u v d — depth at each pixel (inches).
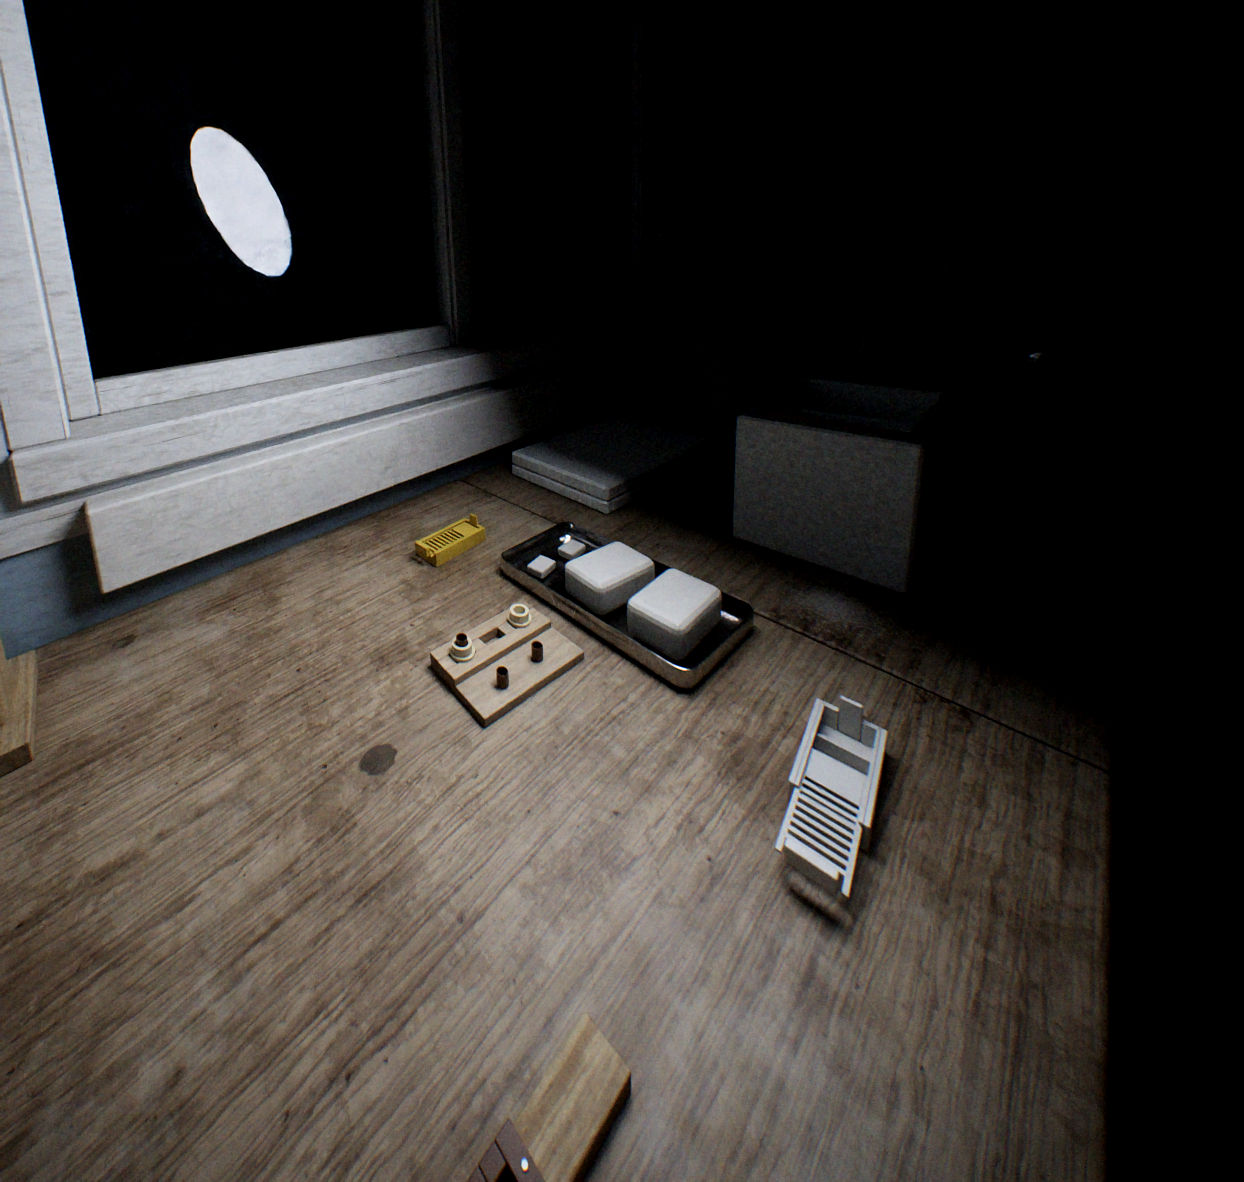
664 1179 7.29
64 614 19.99
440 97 32.12
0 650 16.25
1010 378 43.18
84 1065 8.79
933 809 11.67
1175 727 46.93
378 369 28.67
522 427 32.95
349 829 12.20
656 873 10.87
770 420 21.20
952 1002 8.74
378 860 11.51
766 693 15.00
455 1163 7.55
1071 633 16.31
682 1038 8.57
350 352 30.03
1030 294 89.33
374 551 24.26
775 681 15.38
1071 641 16.00
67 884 11.51
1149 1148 25.93
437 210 33.62
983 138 90.89
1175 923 34.03
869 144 76.03
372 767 13.68
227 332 120.83
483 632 17.62
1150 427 81.45
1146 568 68.18
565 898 10.57
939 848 10.92
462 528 24.62
